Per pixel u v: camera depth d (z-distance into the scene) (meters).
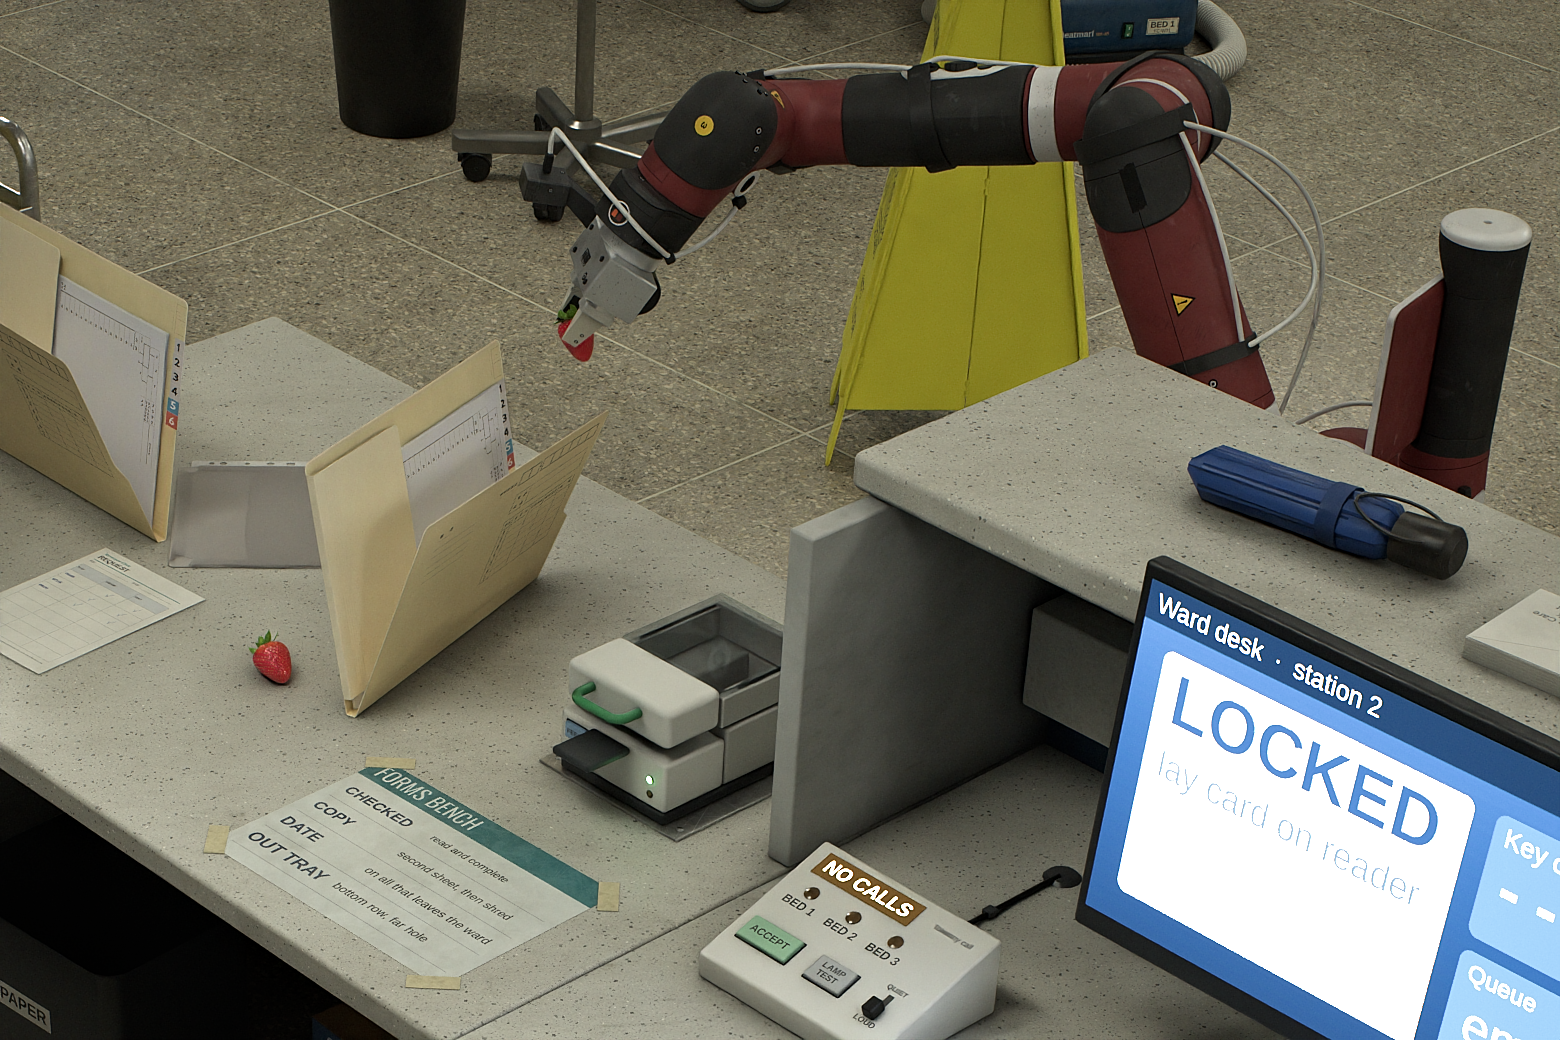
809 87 3.473
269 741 3.297
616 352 5.723
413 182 6.260
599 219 3.475
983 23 5.029
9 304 3.685
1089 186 3.235
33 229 3.641
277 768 3.259
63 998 3.811
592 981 2.999
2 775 4.014
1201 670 2.705
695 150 3.357
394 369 5.648
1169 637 2.719
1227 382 3.242
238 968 3.888
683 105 3.365
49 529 3.618
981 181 5.166
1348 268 6.081
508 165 6.335
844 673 3.073
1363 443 3.401
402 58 6.317
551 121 6.341
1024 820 3.225
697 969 3.018
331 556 3.258
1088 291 5.971
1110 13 6.696
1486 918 2.582
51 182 6.212
